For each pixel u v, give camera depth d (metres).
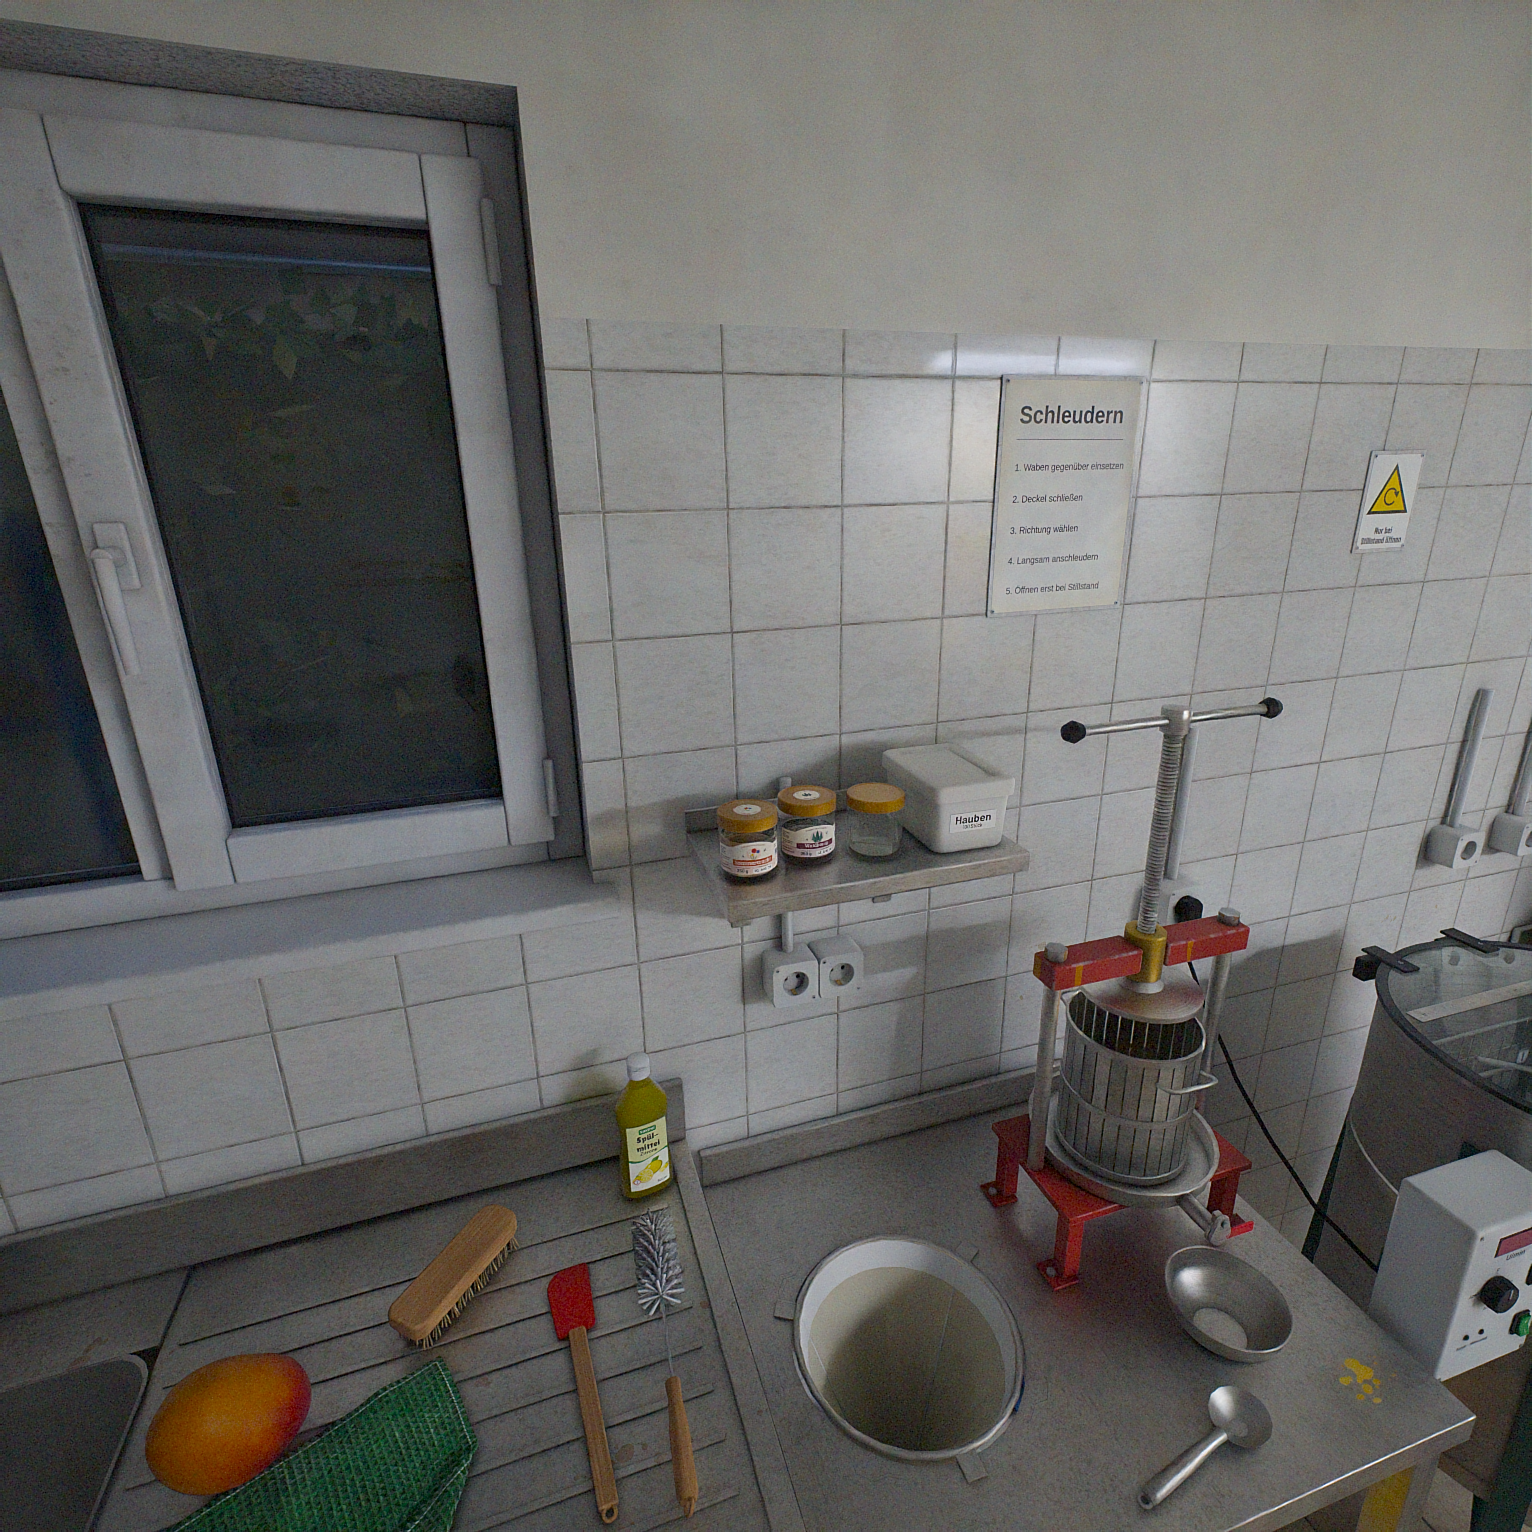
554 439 0.917
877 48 0.904
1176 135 1.035
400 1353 0.940
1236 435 1.190
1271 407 1.194
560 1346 0.943
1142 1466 0.906
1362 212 1.147
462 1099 1.119
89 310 0.826
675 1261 0.999
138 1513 0.806
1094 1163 1.126
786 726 1.106
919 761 1.054
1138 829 1.354
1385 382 1.242
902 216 0.962
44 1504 0.969
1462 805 1.553
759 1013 1.229
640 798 1.072
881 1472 0.904
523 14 0.803
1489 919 1.720
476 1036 1.099
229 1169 1.048
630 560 0.980
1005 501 1.105
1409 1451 0.925
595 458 0.936
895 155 0.941
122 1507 0.811
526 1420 0.873
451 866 1.118
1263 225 1.107
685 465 0.968
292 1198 1.067
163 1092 0.995
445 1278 0.976
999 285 1.021
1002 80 0.953
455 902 1.047
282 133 0.847
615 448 0.939
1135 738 1.296
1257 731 1.371
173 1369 0.935
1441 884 1.638
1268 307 1.145
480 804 1.097
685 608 1.017
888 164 0.942
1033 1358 1.017
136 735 0.942
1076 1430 0.940
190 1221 1.034
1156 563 1.212
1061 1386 0.985
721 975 1.189
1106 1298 1.089
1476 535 1.391
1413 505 1.326
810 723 1.115
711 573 1.015
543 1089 1.153
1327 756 1.438
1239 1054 1.602
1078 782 1.287
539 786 1.101
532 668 1.053
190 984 0.920
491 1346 0.948
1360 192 1.137
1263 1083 1.651
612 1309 0.986
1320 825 1.483
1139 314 1.089
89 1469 0.974
